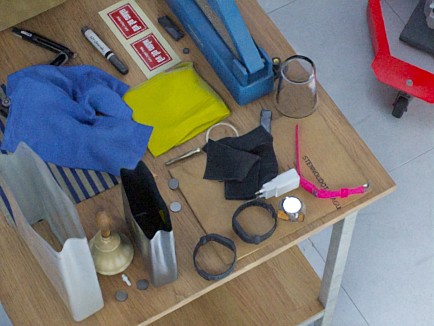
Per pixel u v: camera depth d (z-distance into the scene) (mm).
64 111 2000
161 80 2052
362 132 2951
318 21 3135
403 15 3146
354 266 2757
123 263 1869
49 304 1843
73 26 2129
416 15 3100
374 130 2954
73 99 2037
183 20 2102
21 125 1998
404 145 2931
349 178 1959
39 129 1997
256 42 2111
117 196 1945
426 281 2736
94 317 1832
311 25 3127
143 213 1928
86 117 1992
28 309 1838
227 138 1984
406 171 2892
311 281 2475
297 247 2516
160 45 2105
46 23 2133
